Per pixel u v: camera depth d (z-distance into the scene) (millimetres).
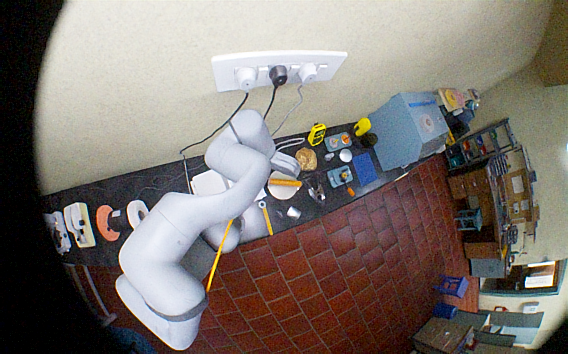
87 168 223
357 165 974
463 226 2234
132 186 442
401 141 879
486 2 274
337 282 1370
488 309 1714
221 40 230
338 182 869
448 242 2159
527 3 243
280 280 1191
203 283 895
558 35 299
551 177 1200
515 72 1529
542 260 1012
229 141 306
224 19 197
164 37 161
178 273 126
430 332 1178
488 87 1849
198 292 126
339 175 881
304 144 891
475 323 954
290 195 770
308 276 1299
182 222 173
